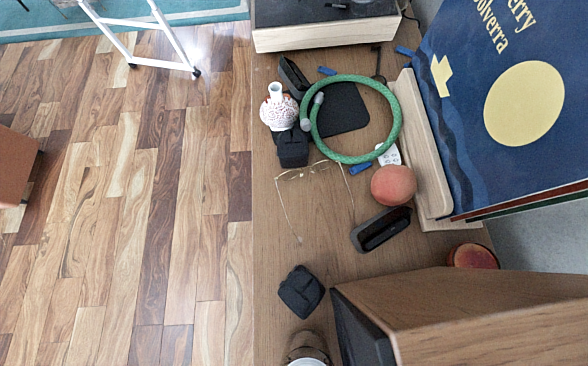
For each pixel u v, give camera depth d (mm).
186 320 1078
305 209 451
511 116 255
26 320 1117
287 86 546
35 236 1255
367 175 467
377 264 411
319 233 435
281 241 434
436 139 393
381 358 139
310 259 420
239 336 1045
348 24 504
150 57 1646
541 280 195
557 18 205
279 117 450
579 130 195
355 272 409
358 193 456
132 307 1110
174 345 1047
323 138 501
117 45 1438
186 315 1085
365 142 492
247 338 1040
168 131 1430
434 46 379
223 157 1349
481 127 297
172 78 1570
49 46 1742
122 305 1115
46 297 1147
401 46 563
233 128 1411
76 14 1842
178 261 1169
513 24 245
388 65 556
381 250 419
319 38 532
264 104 443
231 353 1025
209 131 1414
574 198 245
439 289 228
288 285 346
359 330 185
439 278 284
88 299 1133
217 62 1595
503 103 263
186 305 1099
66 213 1289
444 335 138
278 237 437
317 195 459
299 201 457
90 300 1131
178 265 1162
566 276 194
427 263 407
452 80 343
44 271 1190
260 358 375
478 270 291
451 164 359
